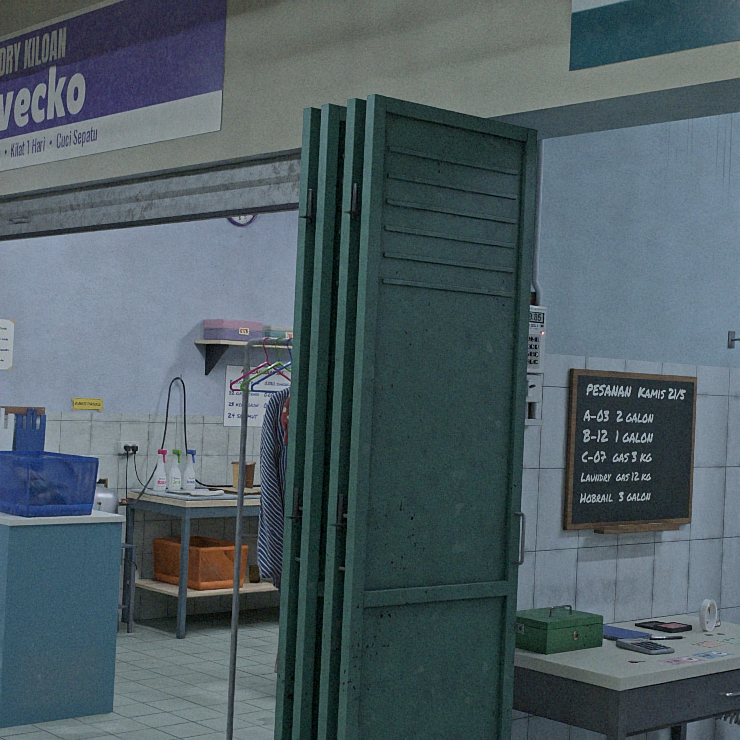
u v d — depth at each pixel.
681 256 4.588
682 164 4.582
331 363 3.186
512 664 3.331
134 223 4.753
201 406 8.515
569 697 3.649
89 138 4.906
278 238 8.902
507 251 3.317
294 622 3.200
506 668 3.319
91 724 5.724
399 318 3.102
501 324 3.307
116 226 4.841
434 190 3.163
